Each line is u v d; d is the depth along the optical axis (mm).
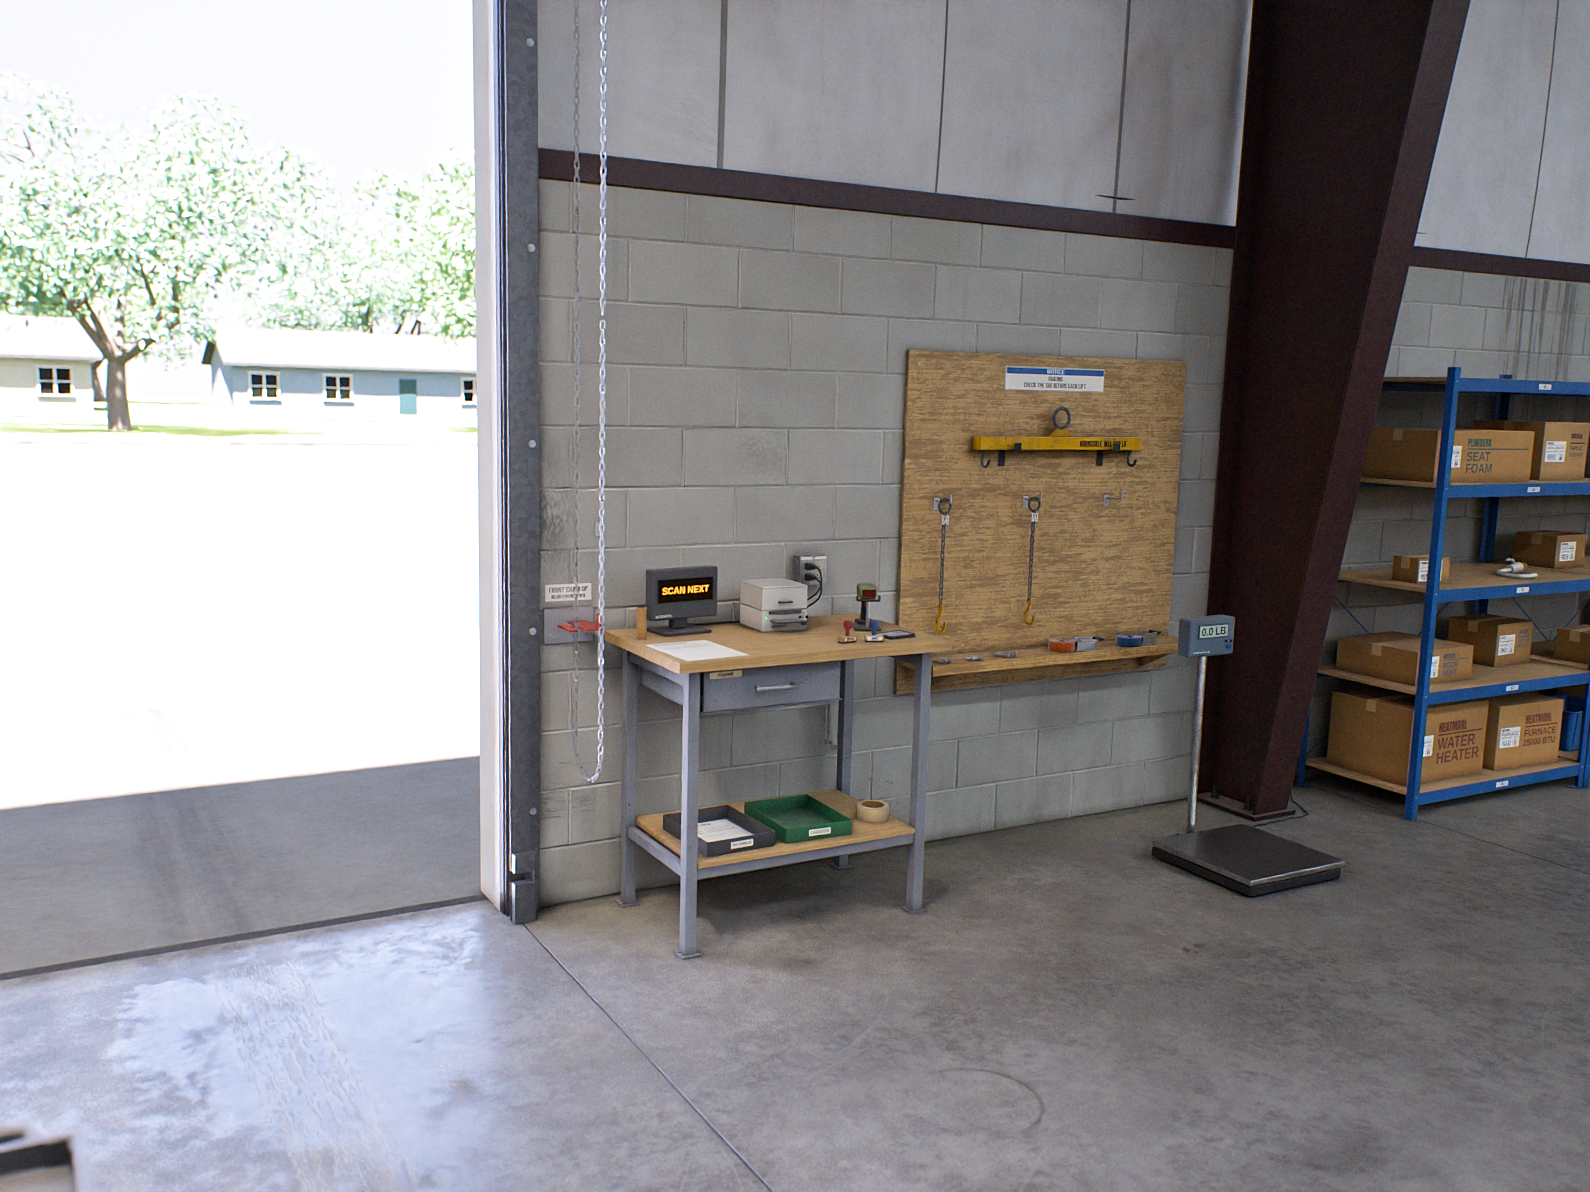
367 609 10625
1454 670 6089
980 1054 3705
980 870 5135
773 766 5037
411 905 4653
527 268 4303
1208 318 5780
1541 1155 3293
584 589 4569
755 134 4825
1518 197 6893
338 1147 3184
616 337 4500
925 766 4639
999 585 5410
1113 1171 3165
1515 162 6831
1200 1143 3295
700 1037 3759
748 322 4728
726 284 4667
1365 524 6459
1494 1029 3947
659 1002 3966
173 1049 3628
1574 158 7084
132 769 6176
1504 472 6009
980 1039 3791
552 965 4200
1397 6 5181
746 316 4721
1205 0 5716
